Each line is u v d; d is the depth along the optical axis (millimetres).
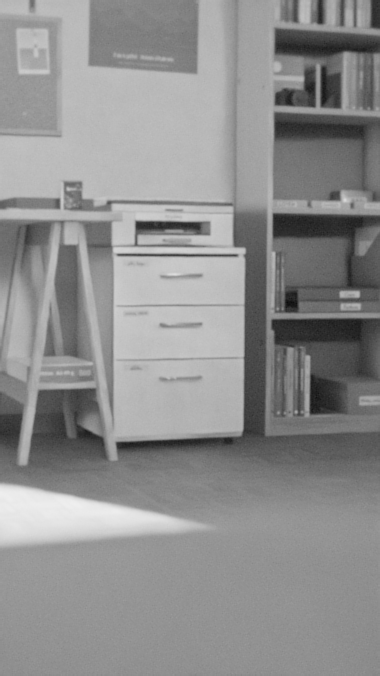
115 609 291
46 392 4392
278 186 4619
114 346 3956
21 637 276
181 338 4028
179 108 4489
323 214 4433
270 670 248
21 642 273
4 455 3890
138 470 3633
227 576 313
